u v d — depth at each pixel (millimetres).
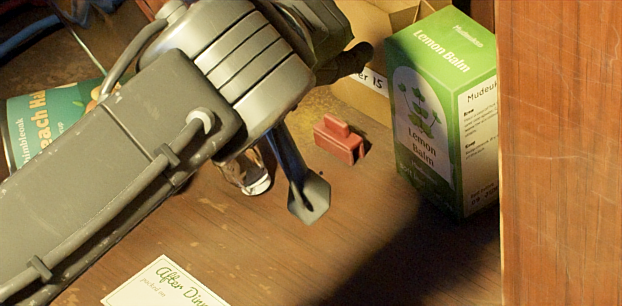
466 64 899
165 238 996
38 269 551
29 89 1152
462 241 957
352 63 817
